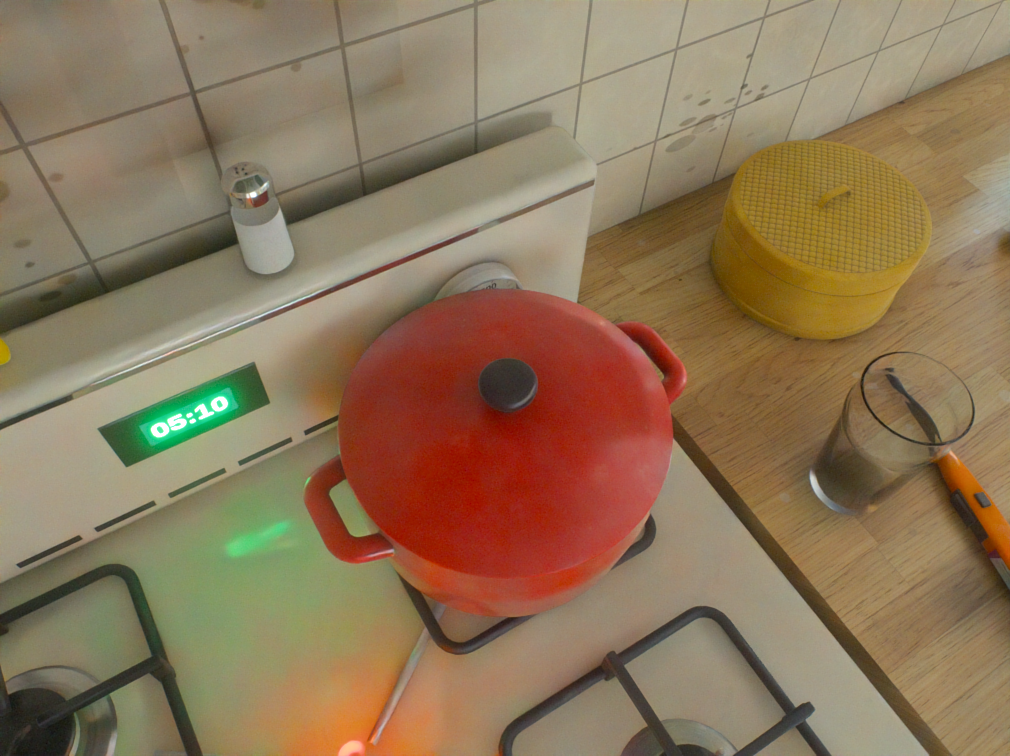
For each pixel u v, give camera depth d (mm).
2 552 644
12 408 544
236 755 615
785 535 731
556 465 562
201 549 704
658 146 870
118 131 539
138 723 625
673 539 722
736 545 721
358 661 656
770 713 643
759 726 637
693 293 886
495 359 606
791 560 719
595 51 717
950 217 964
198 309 586
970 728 644
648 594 694
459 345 617
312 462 754
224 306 590
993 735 641
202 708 632
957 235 947
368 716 633
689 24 755
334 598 684
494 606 593
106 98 519
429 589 602
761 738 593
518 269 733
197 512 723
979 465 777
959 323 874
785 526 736
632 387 610
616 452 575
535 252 727
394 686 646
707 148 922
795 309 827
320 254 619
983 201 980
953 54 1063
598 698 645
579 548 544
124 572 674
